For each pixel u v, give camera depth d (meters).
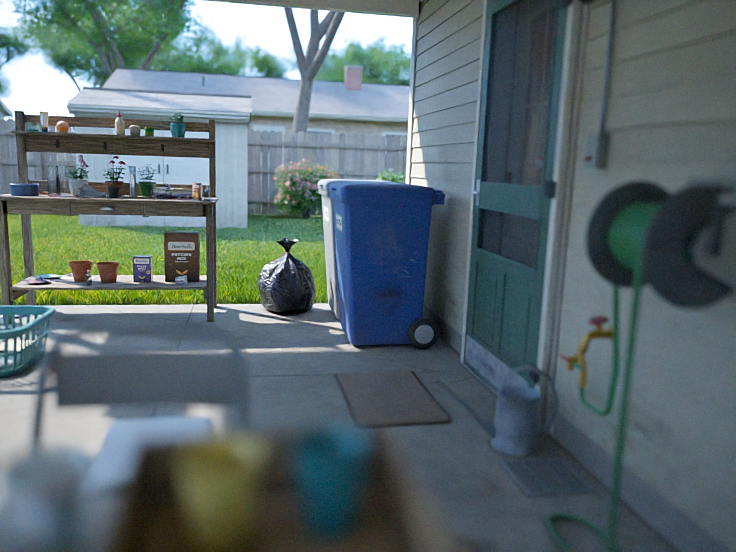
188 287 4.327
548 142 2.602
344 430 0.673
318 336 4.112
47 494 0.554
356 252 3.736
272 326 4.324
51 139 4.437
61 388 1.226
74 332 1.214
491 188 3.207
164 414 2.767
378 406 2.907
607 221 1.754
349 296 3.806
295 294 4.612
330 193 4.123
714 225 1.466
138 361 1.250
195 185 4.207
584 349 2.186
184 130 4.498
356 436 0.665
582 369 2.130
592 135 2.269
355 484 0.620
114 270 4.351
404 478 0.640
